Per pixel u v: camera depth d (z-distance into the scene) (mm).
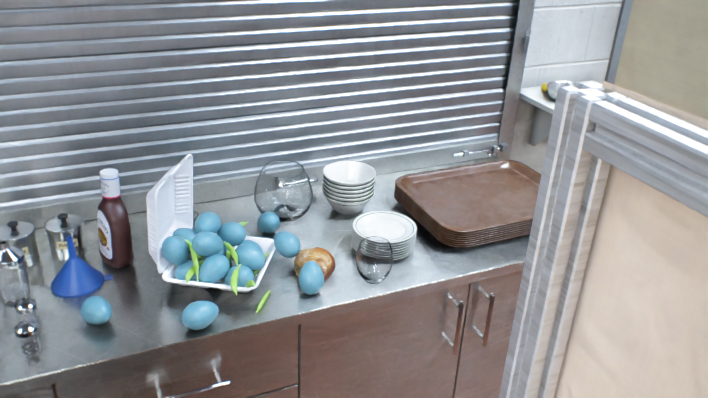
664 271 403
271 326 1433
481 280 1680
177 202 1601
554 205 434
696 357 392
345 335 1565
